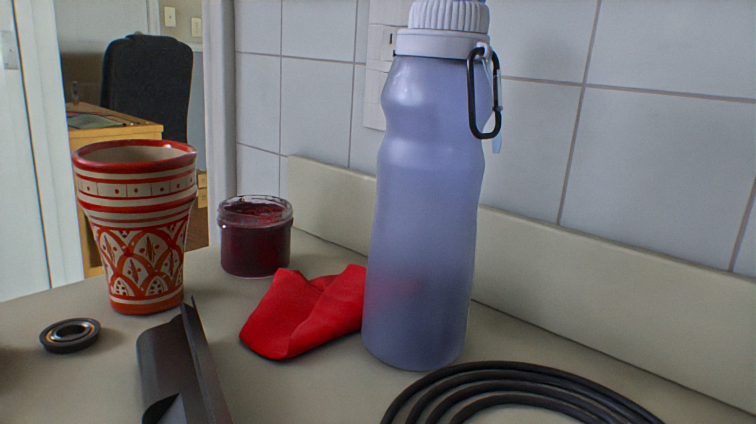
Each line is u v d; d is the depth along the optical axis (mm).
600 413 290
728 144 300
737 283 296
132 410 274
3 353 313
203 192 3393
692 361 319
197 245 2790
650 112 324
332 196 509
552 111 365
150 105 2463
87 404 276
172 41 2446
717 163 305
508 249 390
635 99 328
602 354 357
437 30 266
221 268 449
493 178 406
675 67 311
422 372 323
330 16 489
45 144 1310
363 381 310
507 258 392
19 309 363
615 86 335
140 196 326
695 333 315
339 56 491
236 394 291
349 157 507
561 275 366
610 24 330
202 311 377
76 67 2853
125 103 2313
